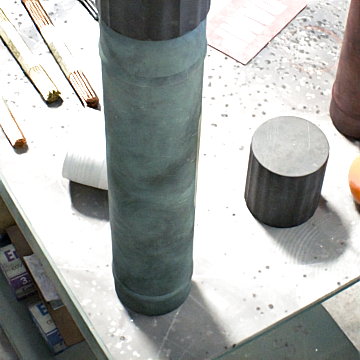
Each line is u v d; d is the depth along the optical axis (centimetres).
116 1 49.8
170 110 55.6
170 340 71.9
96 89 89.7
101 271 76.0
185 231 66.3
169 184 60.8
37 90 89.4
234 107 88.8
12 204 77.7
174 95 54.8
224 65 92.5
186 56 53.0
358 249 78.3
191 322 73.1
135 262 67.6
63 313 131.0
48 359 129.9
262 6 98.2
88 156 77.5
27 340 131.9
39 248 74.3
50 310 131.2
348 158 85.0
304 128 77.8
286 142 76.7
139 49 51.7
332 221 80.2
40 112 87.5
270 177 75.1
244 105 89.0
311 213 80.0
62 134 85.8
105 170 77.8
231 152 85.1
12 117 85.6
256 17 97.0
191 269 72.4
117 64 53.4
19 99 88.5
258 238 78.8
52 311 131.1
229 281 75.8
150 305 71.8
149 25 50.2
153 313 72.7
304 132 77.5
